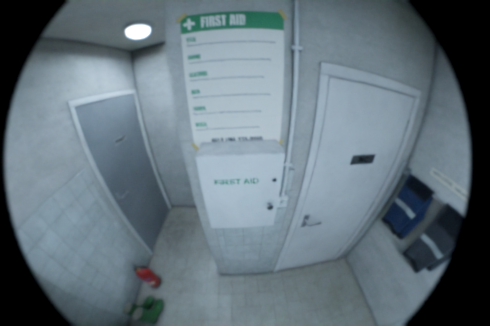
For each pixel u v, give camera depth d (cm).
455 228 31.1
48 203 52.3
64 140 68.3
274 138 69.5
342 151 74.6
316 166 79.0
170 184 230.7
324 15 41.4
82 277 62.2
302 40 47.9
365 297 97.3
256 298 123.8
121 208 129.3
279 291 128.3
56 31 36.8
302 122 65.9
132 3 49.5
